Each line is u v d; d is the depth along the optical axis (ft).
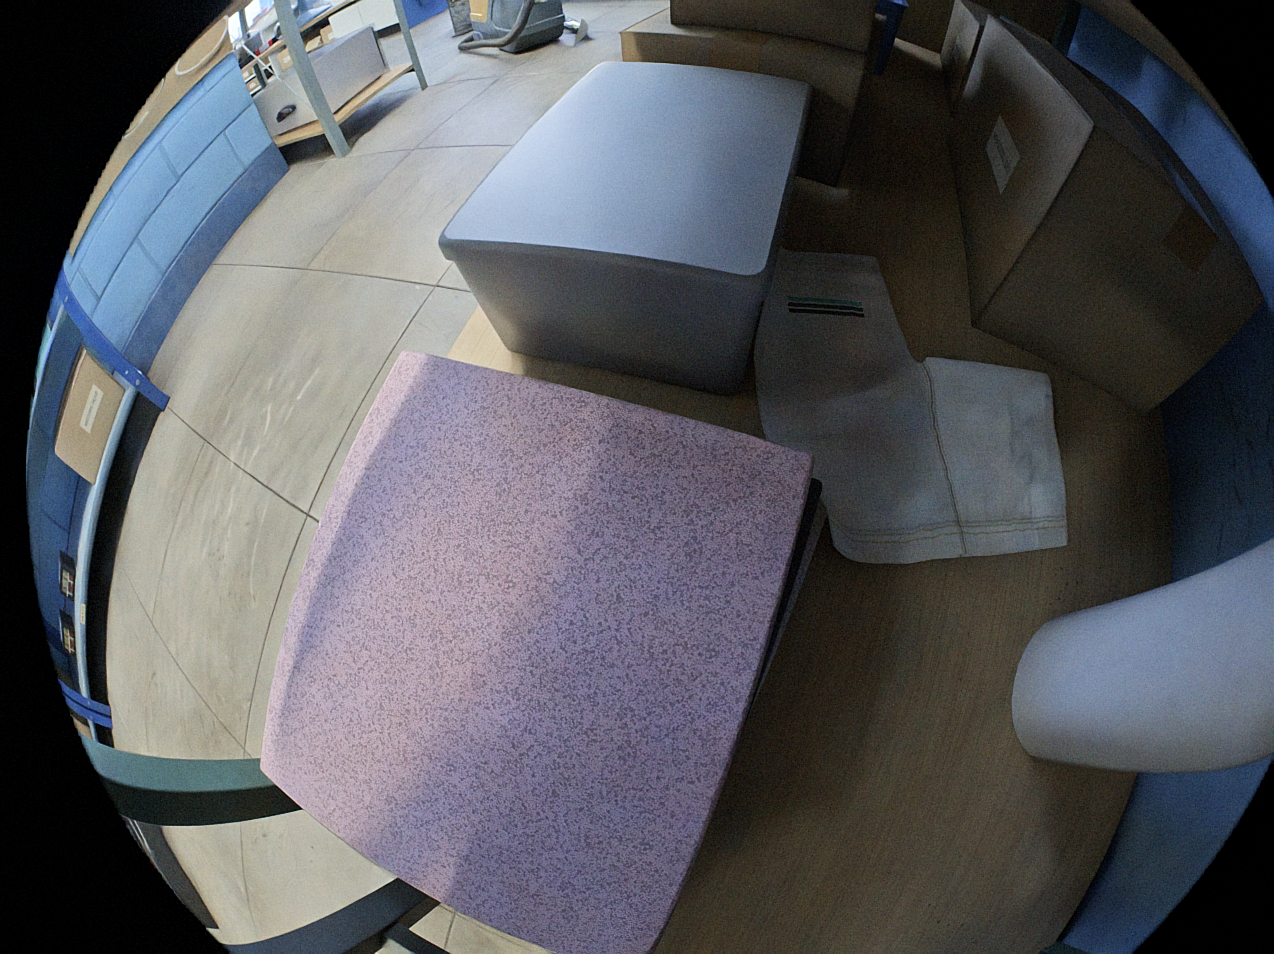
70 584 1.015
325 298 2.284
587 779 0.635
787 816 0.834
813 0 0.921
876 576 1.009
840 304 1.255
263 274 2.461
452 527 0.773
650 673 0.694
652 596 0.734
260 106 2.308
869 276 1.295
